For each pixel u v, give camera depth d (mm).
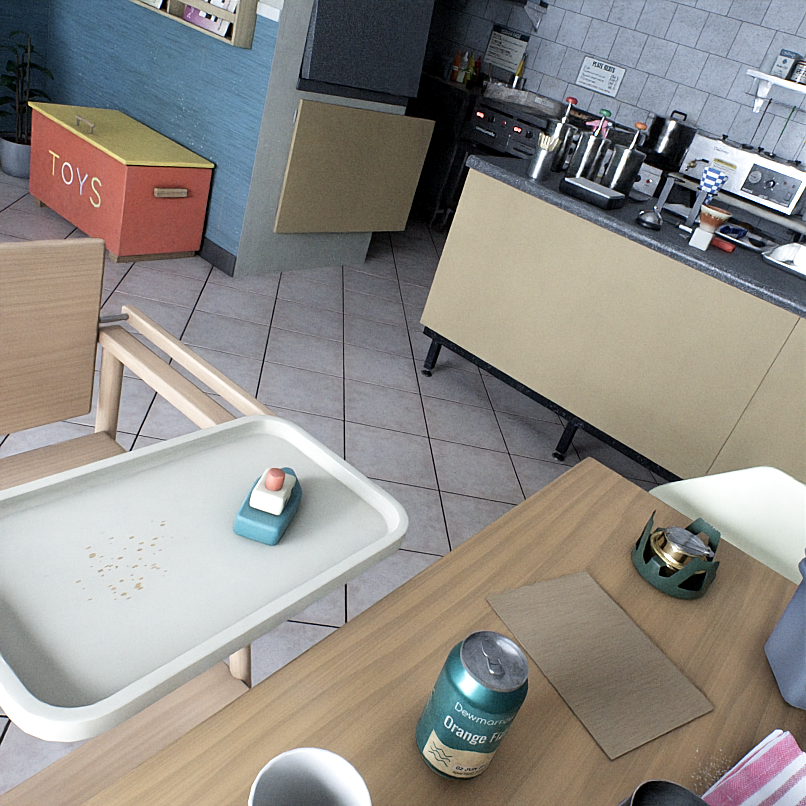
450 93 4612
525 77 4996
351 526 786
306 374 2637
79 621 584
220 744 545
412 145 3578
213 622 622
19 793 865
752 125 4224
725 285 2109
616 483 1073
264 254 3288
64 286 932
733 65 4215
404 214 3812
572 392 2485
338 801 474
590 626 780
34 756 1213
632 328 2306
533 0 4698
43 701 518
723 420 2198
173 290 2919
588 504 999
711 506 1179
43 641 559
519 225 2466
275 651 1541
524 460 2560
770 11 4046
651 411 2329
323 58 2919
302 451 881
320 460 871
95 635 577
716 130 4345
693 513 1198
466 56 4957
